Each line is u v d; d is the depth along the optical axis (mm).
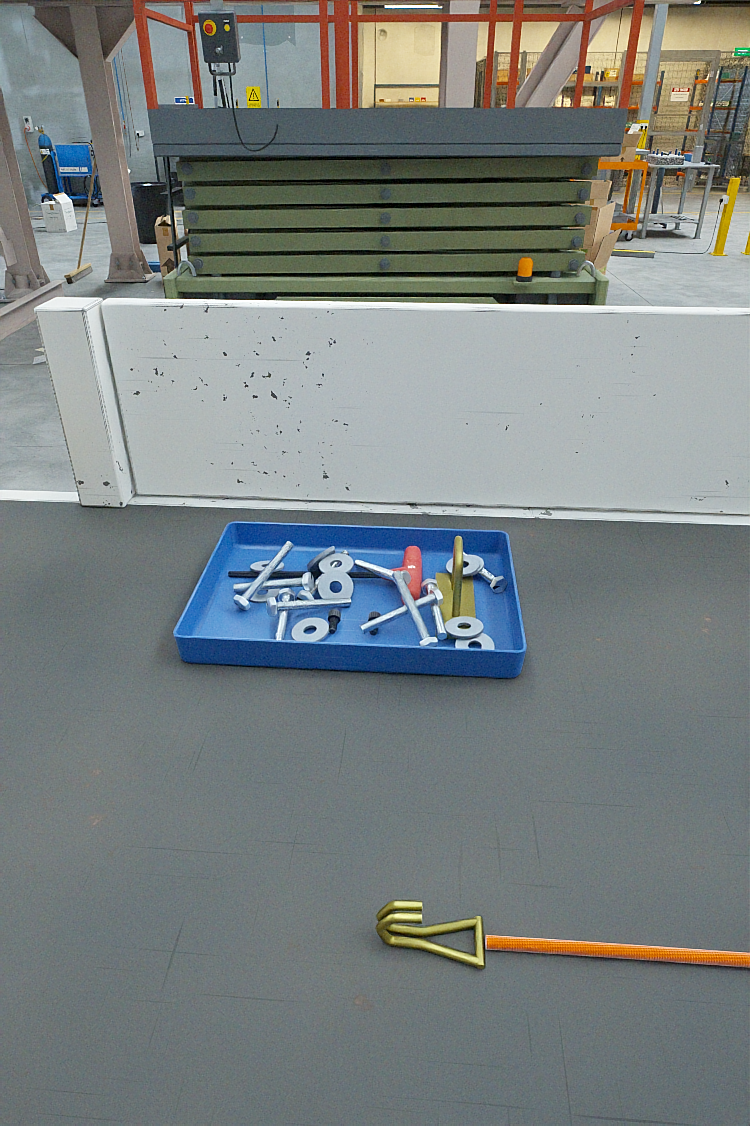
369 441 915
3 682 669
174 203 12454
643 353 834
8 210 5926
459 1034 416
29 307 5770
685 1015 424
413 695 654
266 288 4232
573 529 908
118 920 474
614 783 569
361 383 877
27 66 11475
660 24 10739
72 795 560
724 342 821
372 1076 398
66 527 914
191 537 892
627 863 509
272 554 851
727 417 866
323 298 4197
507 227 4759
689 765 584
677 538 889
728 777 574
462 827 534
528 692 657
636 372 846
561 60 5402
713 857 513
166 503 968
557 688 661
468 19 4383
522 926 470
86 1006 429
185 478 961
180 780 572
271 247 4157
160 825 536
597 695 653
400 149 3788
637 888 493
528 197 3994
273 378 882
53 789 565
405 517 935
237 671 682
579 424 883
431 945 454
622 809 548
